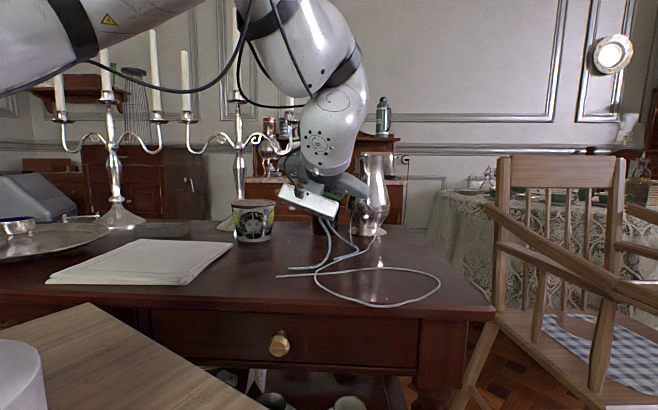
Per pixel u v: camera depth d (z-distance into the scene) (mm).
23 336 340
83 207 2143
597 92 2260
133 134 825
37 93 2338
